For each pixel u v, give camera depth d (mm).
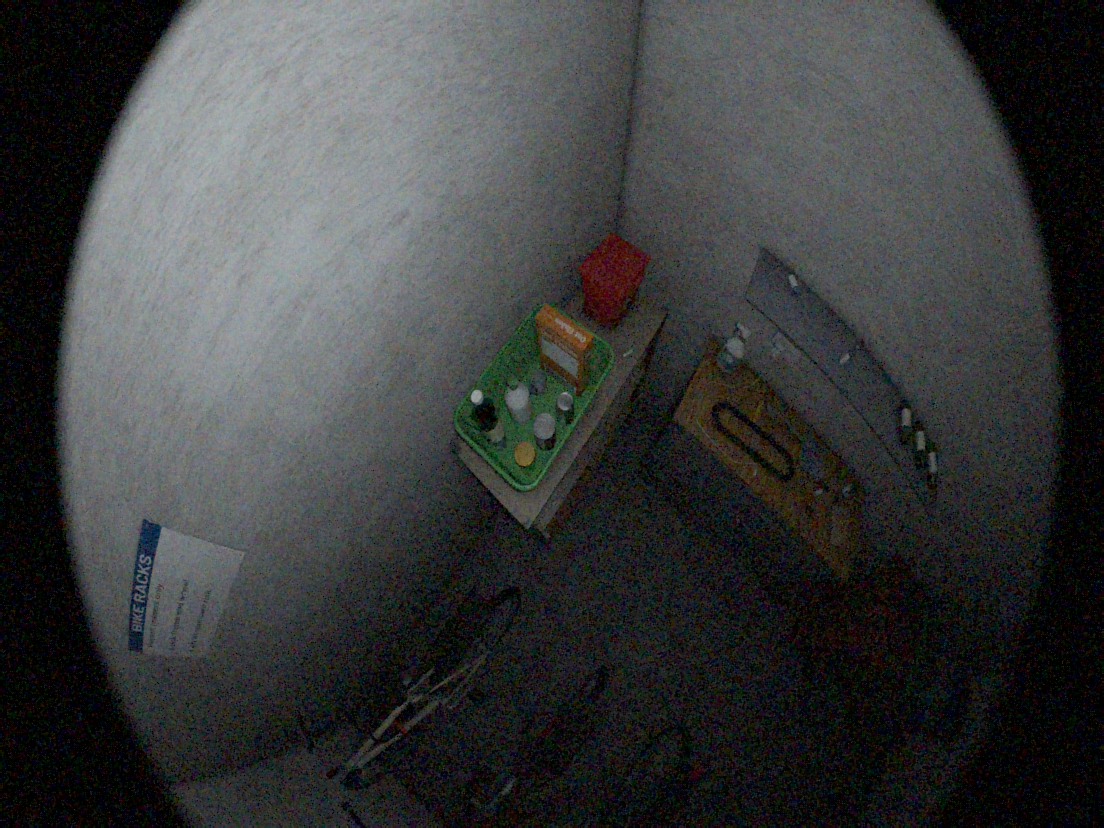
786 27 327
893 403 673
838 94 354
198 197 137
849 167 469
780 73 446
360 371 582
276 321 352
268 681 557
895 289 539
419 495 1058
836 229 627
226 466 332
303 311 395
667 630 1700
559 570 1862
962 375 382
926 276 407
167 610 176
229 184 176
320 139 268
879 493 990
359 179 367
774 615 1658
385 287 538
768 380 1268
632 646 1677
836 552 982
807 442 1163
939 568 689
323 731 1091
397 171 419
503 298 922
